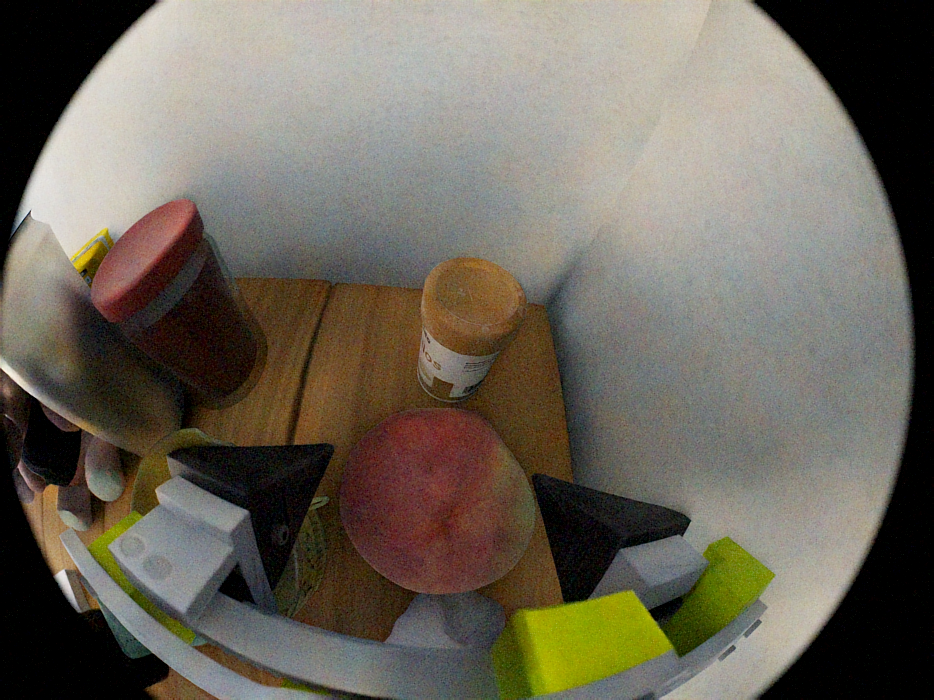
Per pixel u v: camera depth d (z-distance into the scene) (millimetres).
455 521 81
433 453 86
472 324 111
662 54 63
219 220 161
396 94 108
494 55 88
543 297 255
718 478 76
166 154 95
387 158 144
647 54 67
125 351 77
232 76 71
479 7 63
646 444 127
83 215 82
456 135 132
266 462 60
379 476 83
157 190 116
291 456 72
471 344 114
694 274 101
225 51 54
